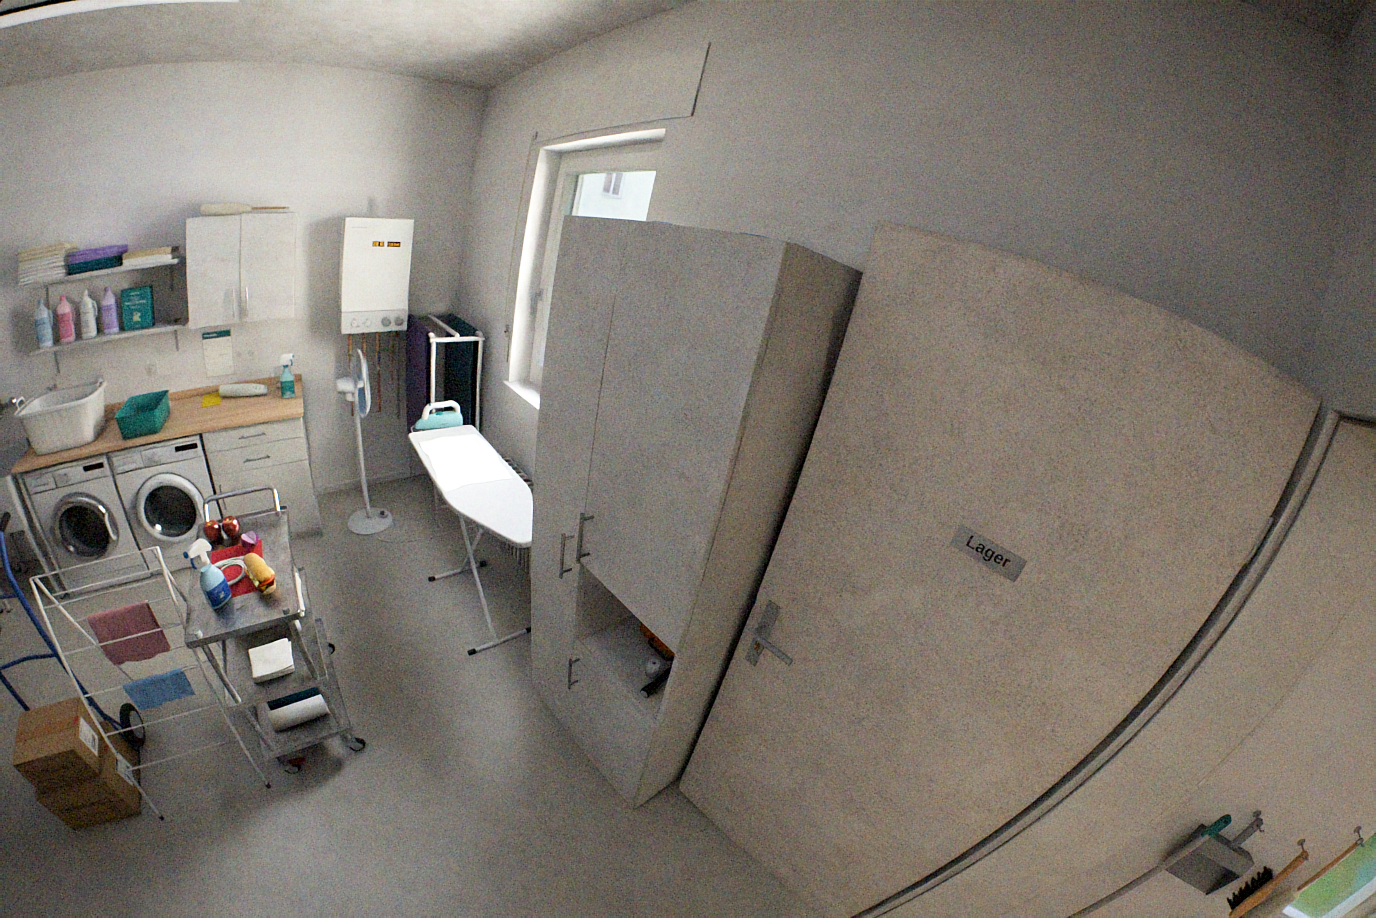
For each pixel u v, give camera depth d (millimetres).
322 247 2103
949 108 764
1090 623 625
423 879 1044
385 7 1054
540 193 2052
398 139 2098
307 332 2267
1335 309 281
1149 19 374
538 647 1741
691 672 1212
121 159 873
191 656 1313
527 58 1761
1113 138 547
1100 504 600
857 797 1045
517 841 1300
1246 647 405
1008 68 640
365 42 1340
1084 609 633
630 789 1464
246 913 615
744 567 1125
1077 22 489
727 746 1387
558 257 1149
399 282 2371
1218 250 465
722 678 1431
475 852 1208
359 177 2055
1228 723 414
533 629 1734
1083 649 635
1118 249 615
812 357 903
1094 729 615
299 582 1452
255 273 1689
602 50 1491
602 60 1502
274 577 1108
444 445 2093
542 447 1370
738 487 922
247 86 1245
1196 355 447
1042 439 660
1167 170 491
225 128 1286
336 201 2027
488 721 1737
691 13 1154
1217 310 497
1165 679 537
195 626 819
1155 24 371
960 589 805
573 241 1089
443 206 2553
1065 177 647
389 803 1247
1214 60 316
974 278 688
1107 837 568
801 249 719
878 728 976
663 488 1003
